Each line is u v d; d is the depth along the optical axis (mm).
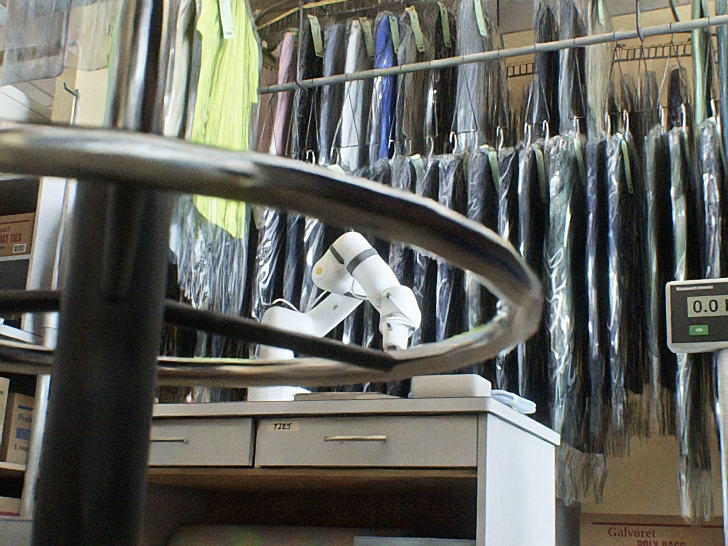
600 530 4446
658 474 4654
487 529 2040
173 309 598
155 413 2372
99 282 555
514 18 5360
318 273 2614
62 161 362
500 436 2157
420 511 2635
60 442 537
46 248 3707
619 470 4724
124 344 550
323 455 2208
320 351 672
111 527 529
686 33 4739
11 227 3762
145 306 562
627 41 5238
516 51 3361
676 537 4315
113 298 550
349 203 397
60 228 3250
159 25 614
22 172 366
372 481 2313
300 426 2247
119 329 551
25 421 3666
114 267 492
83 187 575
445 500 2617
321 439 2220
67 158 362
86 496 527
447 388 2147
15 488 3872
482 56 3405
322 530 2560
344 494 2728
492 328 600
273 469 2269
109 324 550
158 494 2679
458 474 2102
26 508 3026
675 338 2213
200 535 2659
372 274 2498
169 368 782
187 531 2686
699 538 4278
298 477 2300
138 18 609
